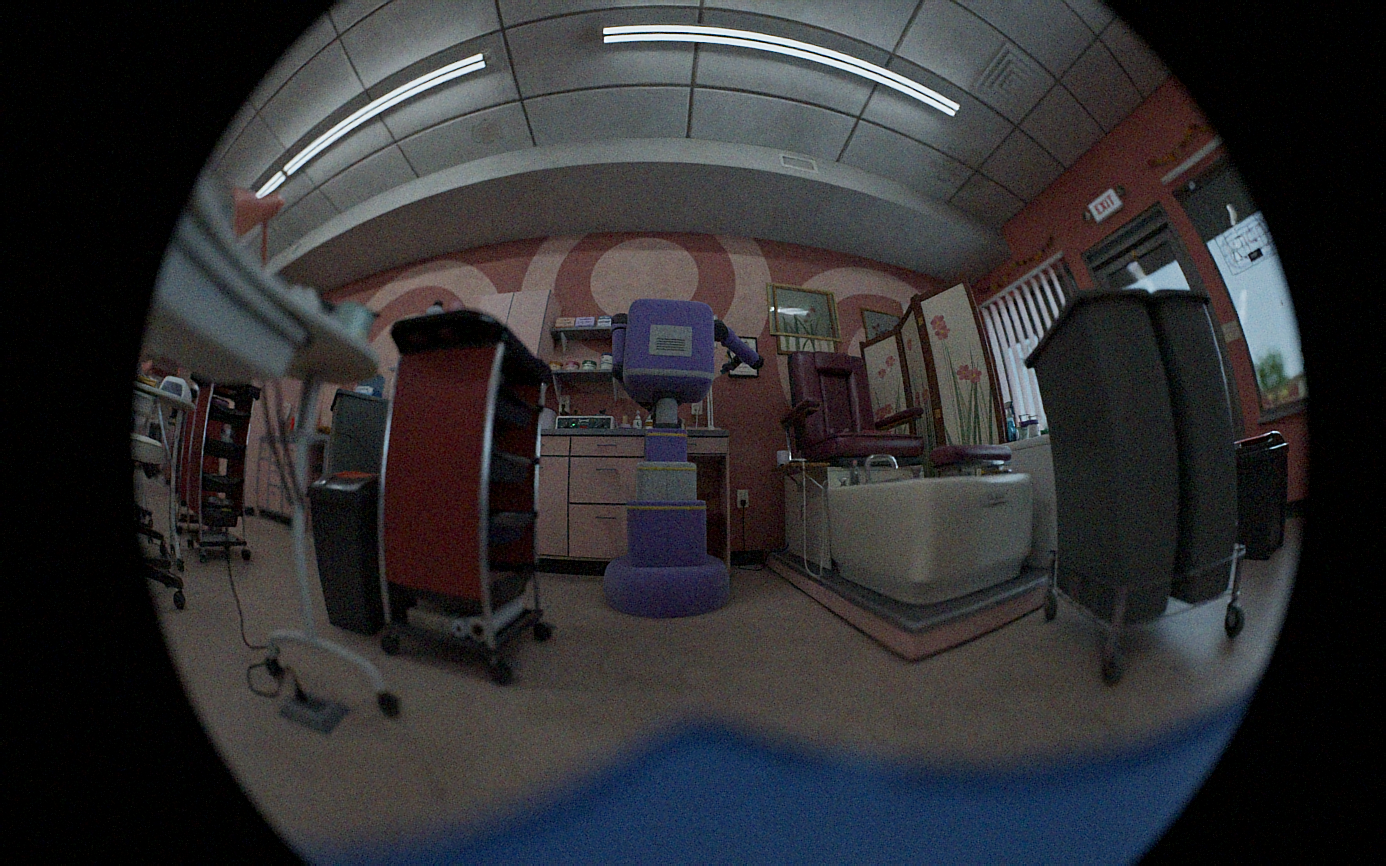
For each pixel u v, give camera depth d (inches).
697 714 22.05
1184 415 10.71
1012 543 33.87
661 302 57.89
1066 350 21.56
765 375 95.38
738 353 70.45
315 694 8.15
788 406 94.85
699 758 5.28
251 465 43.66
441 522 24.09
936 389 66.24
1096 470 18.41
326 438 56.85
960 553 32.43
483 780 10.45
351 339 11.85
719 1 29.93
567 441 71.53
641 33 36.87
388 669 17.47
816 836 2.91
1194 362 8.94
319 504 20.52
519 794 10.41
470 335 25.61
